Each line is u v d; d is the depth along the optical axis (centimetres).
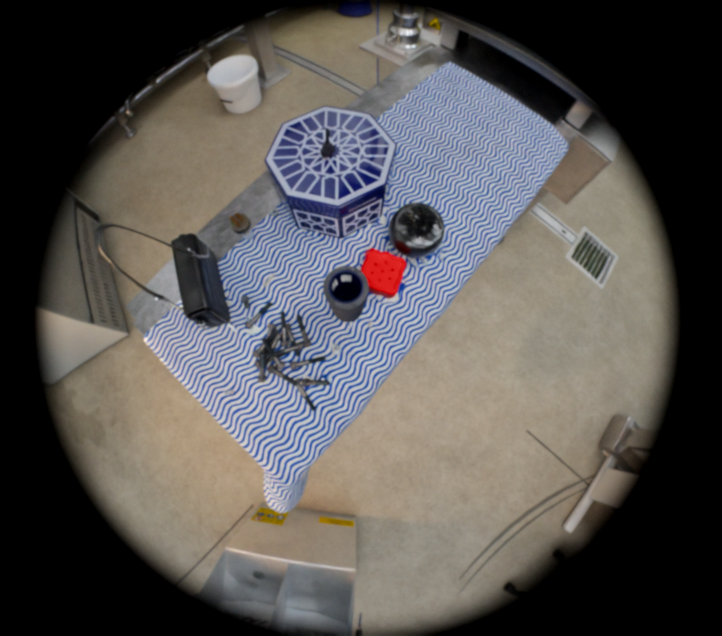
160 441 131.5
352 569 83.8
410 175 65.7
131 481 126.4
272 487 55.2
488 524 124.2
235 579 83.7
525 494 127.2
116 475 126.7
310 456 53.6
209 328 55.3
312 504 126.4
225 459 130.4
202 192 163.2
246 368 55.5
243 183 164.4
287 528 105.3
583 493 126.5
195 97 182.9
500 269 153.0
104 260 146.8
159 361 140.5
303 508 125.9
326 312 58.1
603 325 146.4
